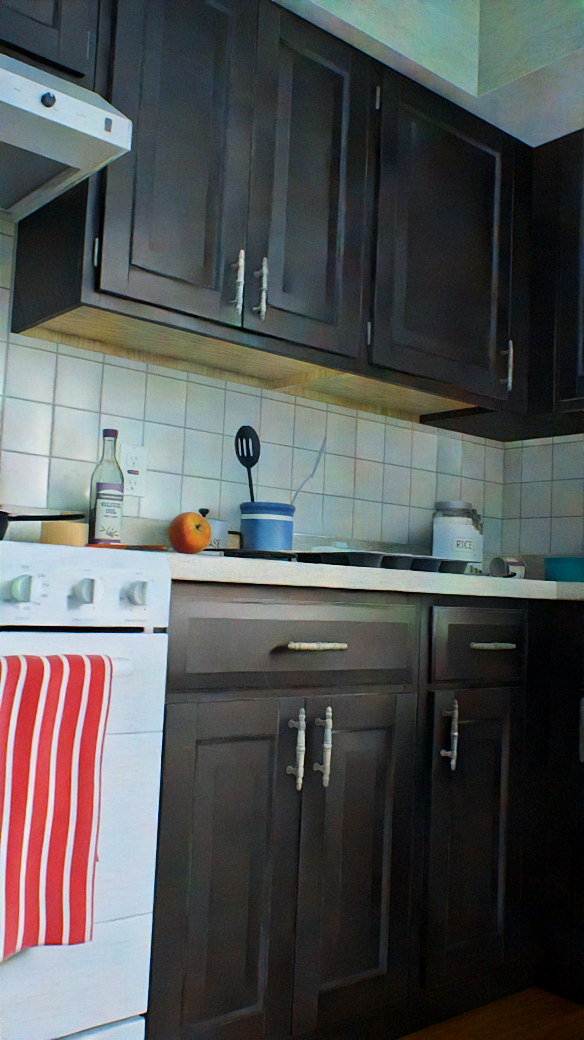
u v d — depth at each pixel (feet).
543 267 8.402
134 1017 4.397
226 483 7.481
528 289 8.483
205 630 4.845
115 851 4.302
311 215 6.733
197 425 7.320
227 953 4.875
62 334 6.585
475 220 7.932
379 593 5.763
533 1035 6.221
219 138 6.251
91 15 5.708
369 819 5.562
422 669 5.988
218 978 4.834
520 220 8.439
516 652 6.512
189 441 7.267
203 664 4.830
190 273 6.059
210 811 4.842
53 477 6.527
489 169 8.078
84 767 3.985
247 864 4.977
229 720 4.925
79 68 5.570
